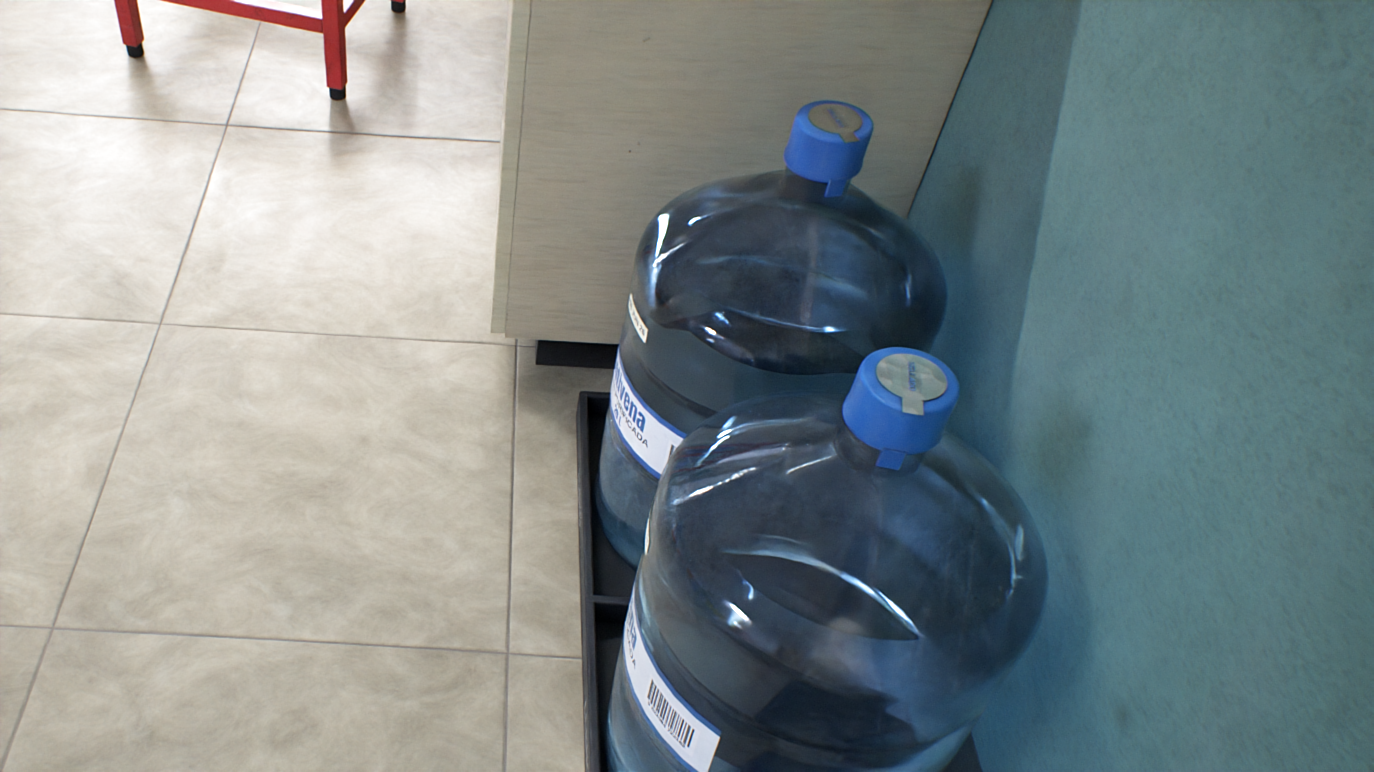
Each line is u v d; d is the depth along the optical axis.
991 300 1.038
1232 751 0.700
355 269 1.598
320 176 1.743
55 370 1.446
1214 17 0.763
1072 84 0.927
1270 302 0.687
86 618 1.202
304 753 1.106
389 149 1.797
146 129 1.810
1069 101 0.930
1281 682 0.664
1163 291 0.787
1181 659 0.746
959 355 1.097
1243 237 0.714
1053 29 0.966
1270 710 0.671
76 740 1.111
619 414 1.144
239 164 1.757
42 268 1.577
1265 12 0.718
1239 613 0.697
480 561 1.263
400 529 1.290
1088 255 0.882
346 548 1.270
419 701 1.146
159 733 1.117
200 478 1.333
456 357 1.483
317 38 2.014
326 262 1.607
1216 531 0.719
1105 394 0.846
